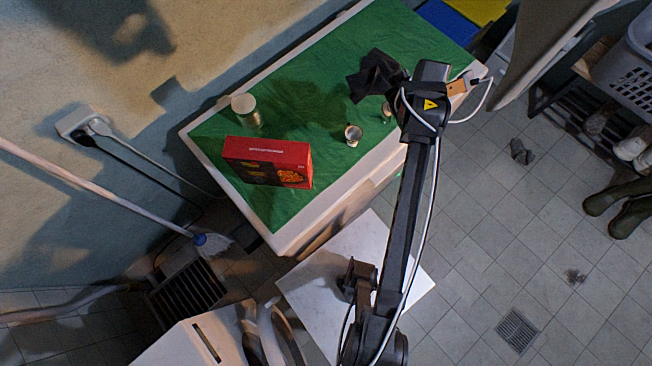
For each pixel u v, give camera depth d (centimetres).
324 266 98.9
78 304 124.9
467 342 151.1
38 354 102.5
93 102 80.5
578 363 147.4
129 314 157.9
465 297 157.8
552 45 15.4
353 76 101.7
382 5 111.9
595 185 176.2
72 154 87.7
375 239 101.4
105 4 65.8
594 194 173.2
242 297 159.6
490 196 175.1
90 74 74.6
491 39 208.4
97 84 77.6
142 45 78.3
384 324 42.5
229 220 173.1
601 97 178.9
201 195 160.6
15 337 100.1
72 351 114.3
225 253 167.1
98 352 124.0
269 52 114.3
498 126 189.5
